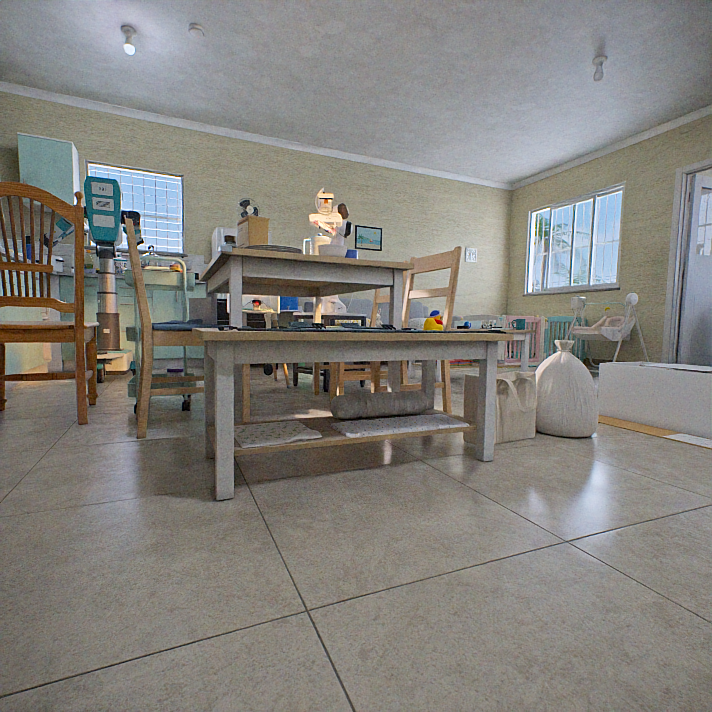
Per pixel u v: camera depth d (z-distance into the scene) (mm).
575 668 598
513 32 3102
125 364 3294
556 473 1383
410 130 4653
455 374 4127
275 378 3415
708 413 1857
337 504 1112
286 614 693
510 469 1411
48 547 887
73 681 564
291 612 698
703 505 1161
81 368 1947
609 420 2173
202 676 572
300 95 3987
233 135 4764
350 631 657
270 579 785
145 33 3193
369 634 652
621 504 1152
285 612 697
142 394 1689
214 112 4347
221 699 538
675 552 913
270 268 1622
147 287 2297
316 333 1155
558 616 702
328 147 5137
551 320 5017
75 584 765
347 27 3073
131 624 667
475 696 549
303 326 1449
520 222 6300
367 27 3070
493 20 2984
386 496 1169
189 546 895
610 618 701
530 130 4617
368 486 1238
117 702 534
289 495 1164
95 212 3317
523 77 3649
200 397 2633
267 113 4340
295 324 1602
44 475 1289
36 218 4116
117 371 3278
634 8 2871
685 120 4302
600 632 669
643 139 4681
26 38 3299
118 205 3364
